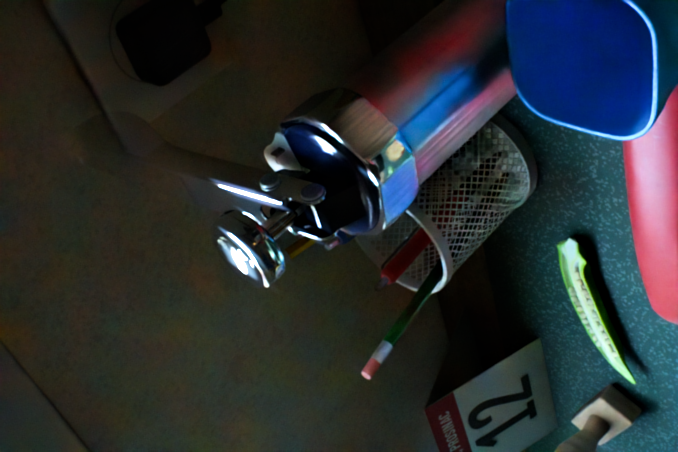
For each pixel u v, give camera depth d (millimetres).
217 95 483
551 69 344
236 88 491
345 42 545
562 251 532
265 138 521
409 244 461
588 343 600
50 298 445
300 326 604
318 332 621
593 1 351
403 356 718
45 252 434
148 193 469
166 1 406
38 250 430
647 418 609
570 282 553
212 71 460
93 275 460
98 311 470
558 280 576
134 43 398
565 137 480
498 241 596
